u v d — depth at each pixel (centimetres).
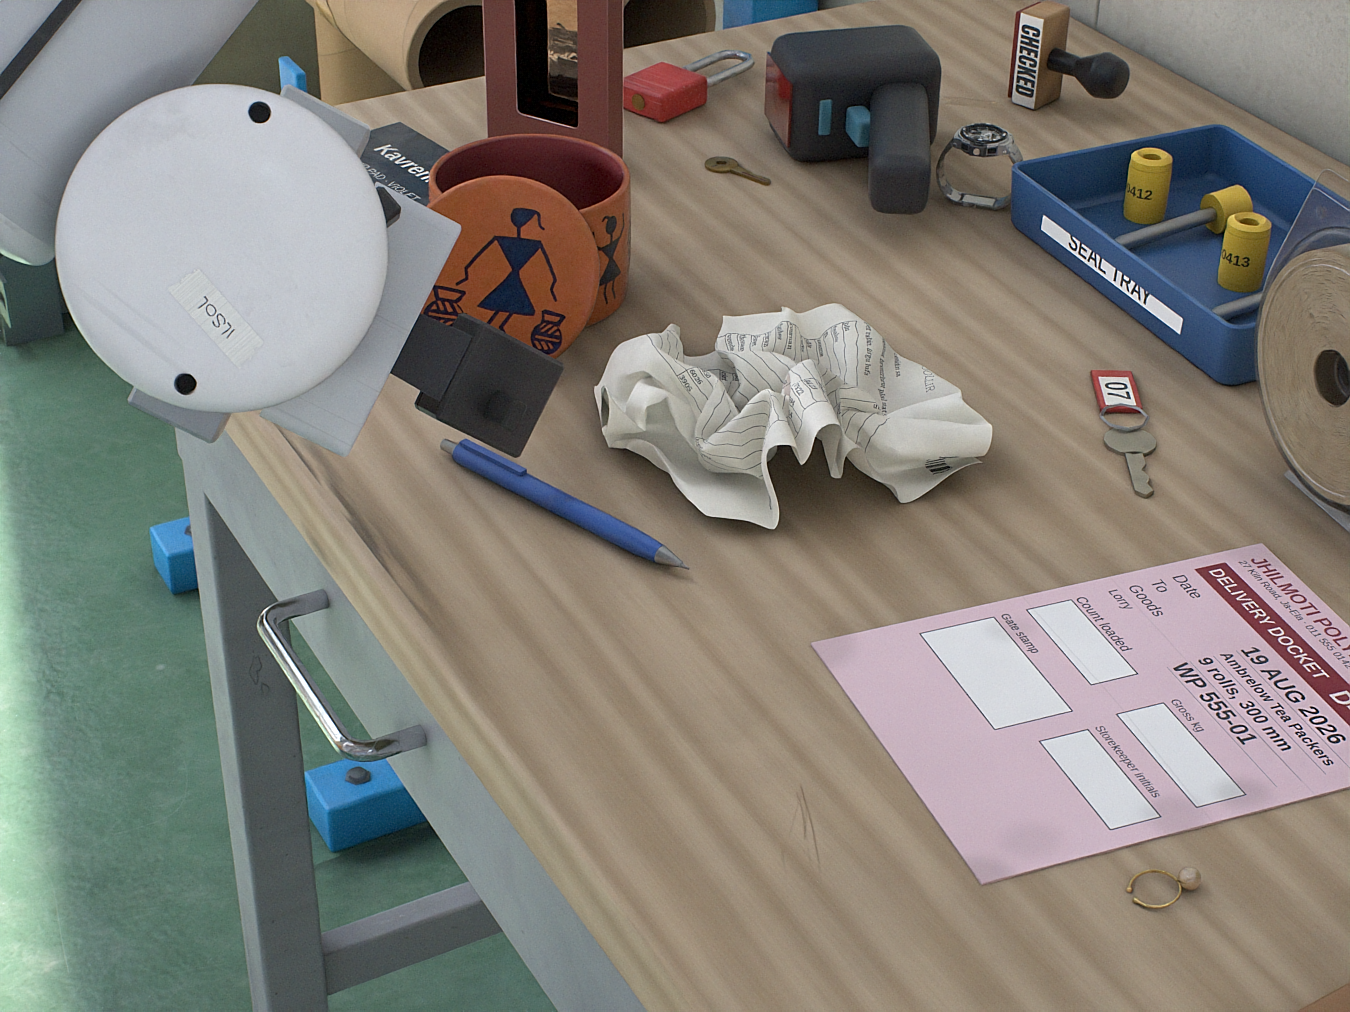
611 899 77.8
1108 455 101.8
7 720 208.5
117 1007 178.6
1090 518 97.5
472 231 105.6
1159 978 74.5
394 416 104.0
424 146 124.9
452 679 87.7
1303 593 92.8
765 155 128.5
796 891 77.8
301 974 158.1
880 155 117.6
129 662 216.1
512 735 84.7
